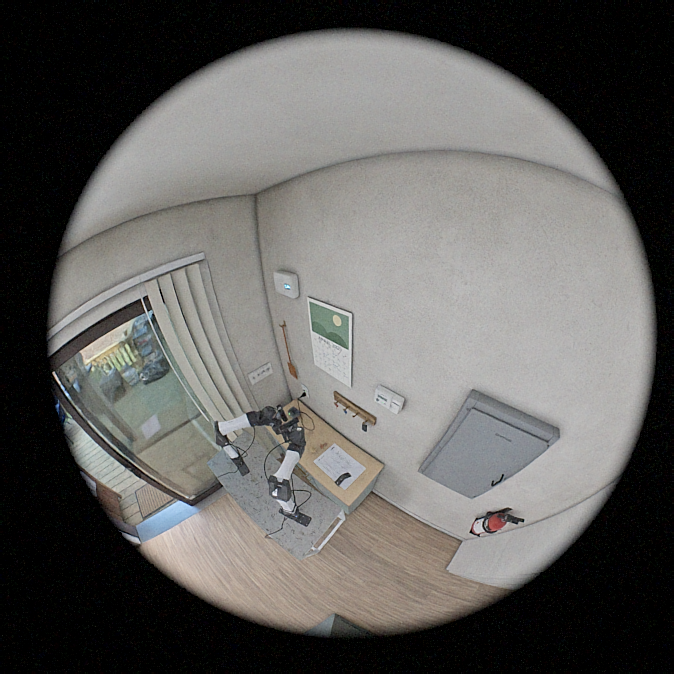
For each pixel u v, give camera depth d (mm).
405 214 473
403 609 459
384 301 651
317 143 334
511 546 444
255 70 63
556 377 340
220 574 573
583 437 277
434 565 829
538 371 378
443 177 358
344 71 91
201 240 772
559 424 348
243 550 894
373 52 56
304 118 209
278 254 954
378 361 789
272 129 230
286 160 433
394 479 1179
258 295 1190
